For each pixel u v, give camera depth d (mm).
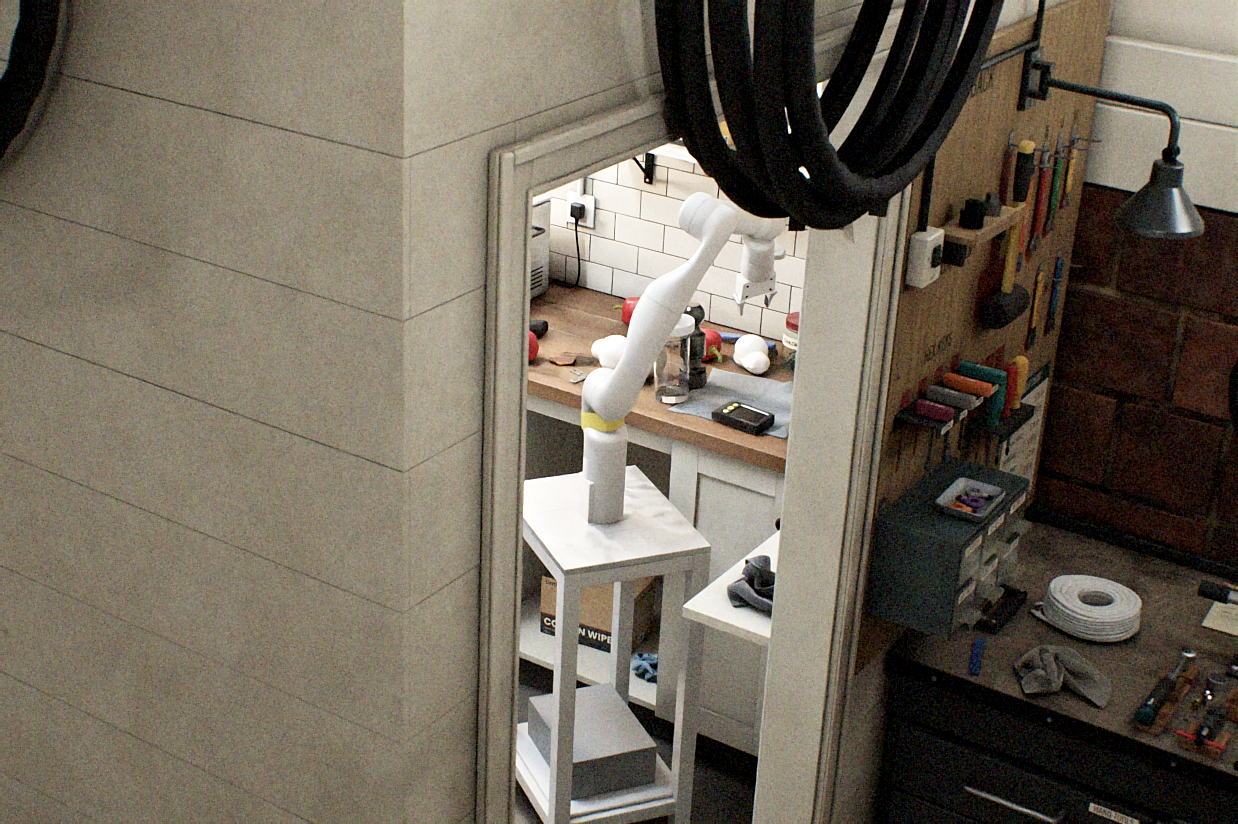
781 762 3126
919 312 2893
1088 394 3597
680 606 4320
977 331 3152
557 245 4907
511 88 1827
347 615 1955
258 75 1778
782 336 4605
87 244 1998
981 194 2993
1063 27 3122
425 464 1871
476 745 2107
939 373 3044
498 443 1937
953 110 2295
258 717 2097
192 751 2188
